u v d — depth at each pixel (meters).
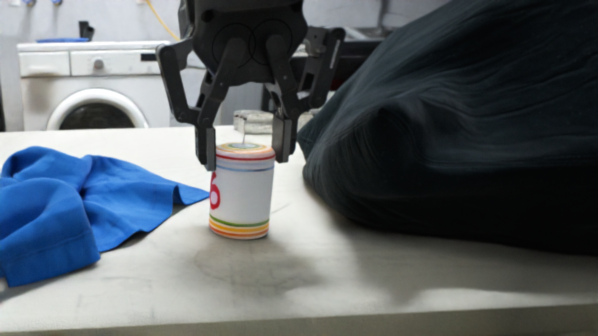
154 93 1.902
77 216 0.301
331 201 0.375
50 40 2.034
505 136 0.288
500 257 0.305
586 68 0.281
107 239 0.345
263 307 0.250
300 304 0.252
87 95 1.844
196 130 0.328
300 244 0.334
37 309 0.253
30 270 0.282
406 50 0.357
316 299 0.257
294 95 0.310
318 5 2.566
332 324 0.245
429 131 0.290
